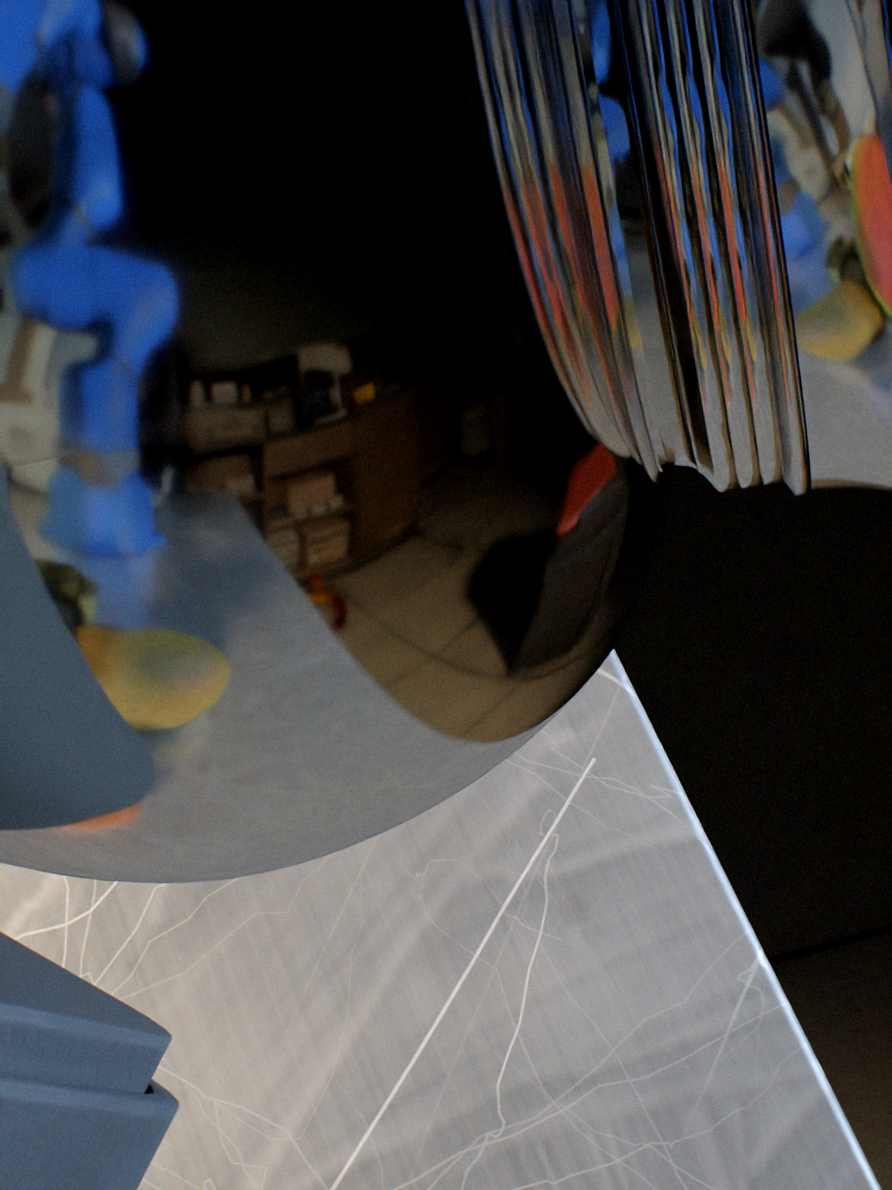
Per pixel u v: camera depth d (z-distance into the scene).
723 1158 0.256
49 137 0.076
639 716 0.286
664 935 0.270
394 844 0.272
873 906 1.315
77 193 0.077
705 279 0.090
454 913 0.268
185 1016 0.256
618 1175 0.253
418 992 0.261
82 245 0.077
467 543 0.087
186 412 0.080
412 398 0.083
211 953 0.261
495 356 0.084
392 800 0.098
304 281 0.080
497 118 0.082
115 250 0.078
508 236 0.083
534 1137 0.254
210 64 0.077
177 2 0.077
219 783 0.091
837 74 0.085
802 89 0.086
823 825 1.340
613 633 0.102
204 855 0.097
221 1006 0.257
